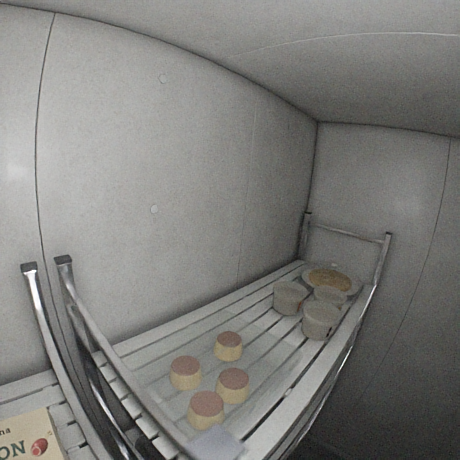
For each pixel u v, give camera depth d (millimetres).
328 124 1078
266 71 590
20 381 354
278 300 758
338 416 1262
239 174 769
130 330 604
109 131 429
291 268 1149
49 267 407
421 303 895
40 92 301
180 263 683
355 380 1169
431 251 845
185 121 558
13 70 248
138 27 365
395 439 974
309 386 472
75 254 446
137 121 467
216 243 777
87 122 389
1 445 176
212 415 350
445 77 328
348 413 1209
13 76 253
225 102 633
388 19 237
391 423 1002
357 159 1019
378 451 1050
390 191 940
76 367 494
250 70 597
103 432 597
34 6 214
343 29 310
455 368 762
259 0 275
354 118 900
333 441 1297
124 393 411
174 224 629
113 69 384
